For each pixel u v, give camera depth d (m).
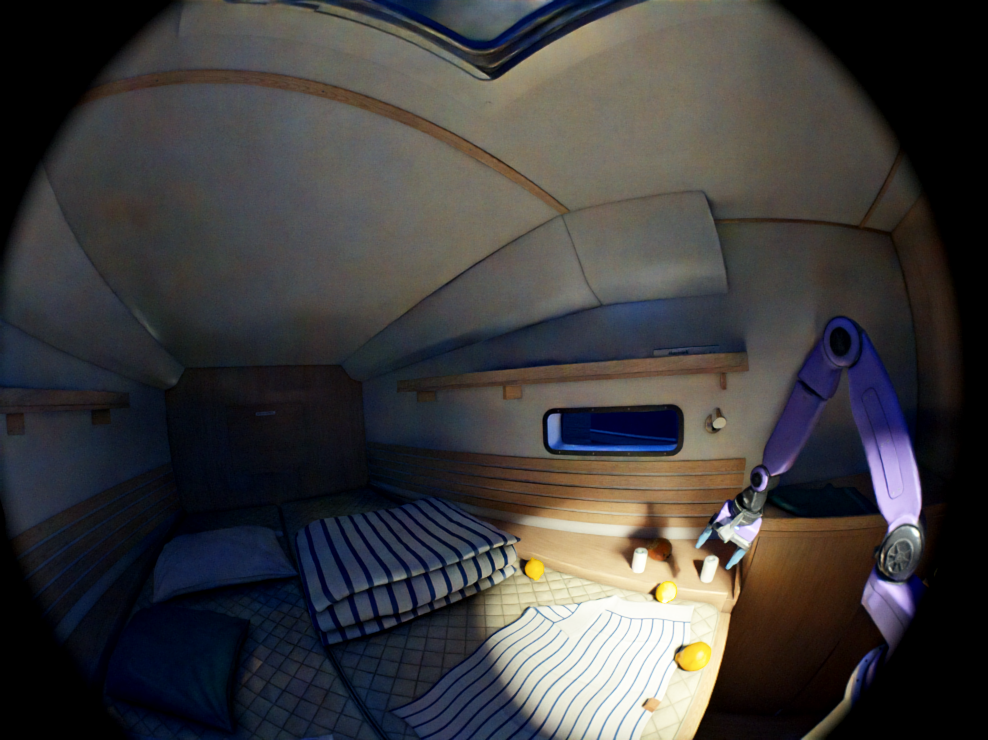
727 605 0.419
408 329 1.331
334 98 0.304
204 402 1.112
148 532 0.573
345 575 0.516
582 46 0.199
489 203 0.739
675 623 0.421
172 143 0.185
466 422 1.342
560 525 1.092
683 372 0.714
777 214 0.496
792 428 0.246
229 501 1.158
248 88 0.194
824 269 0.426
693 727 0.141
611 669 0.353
